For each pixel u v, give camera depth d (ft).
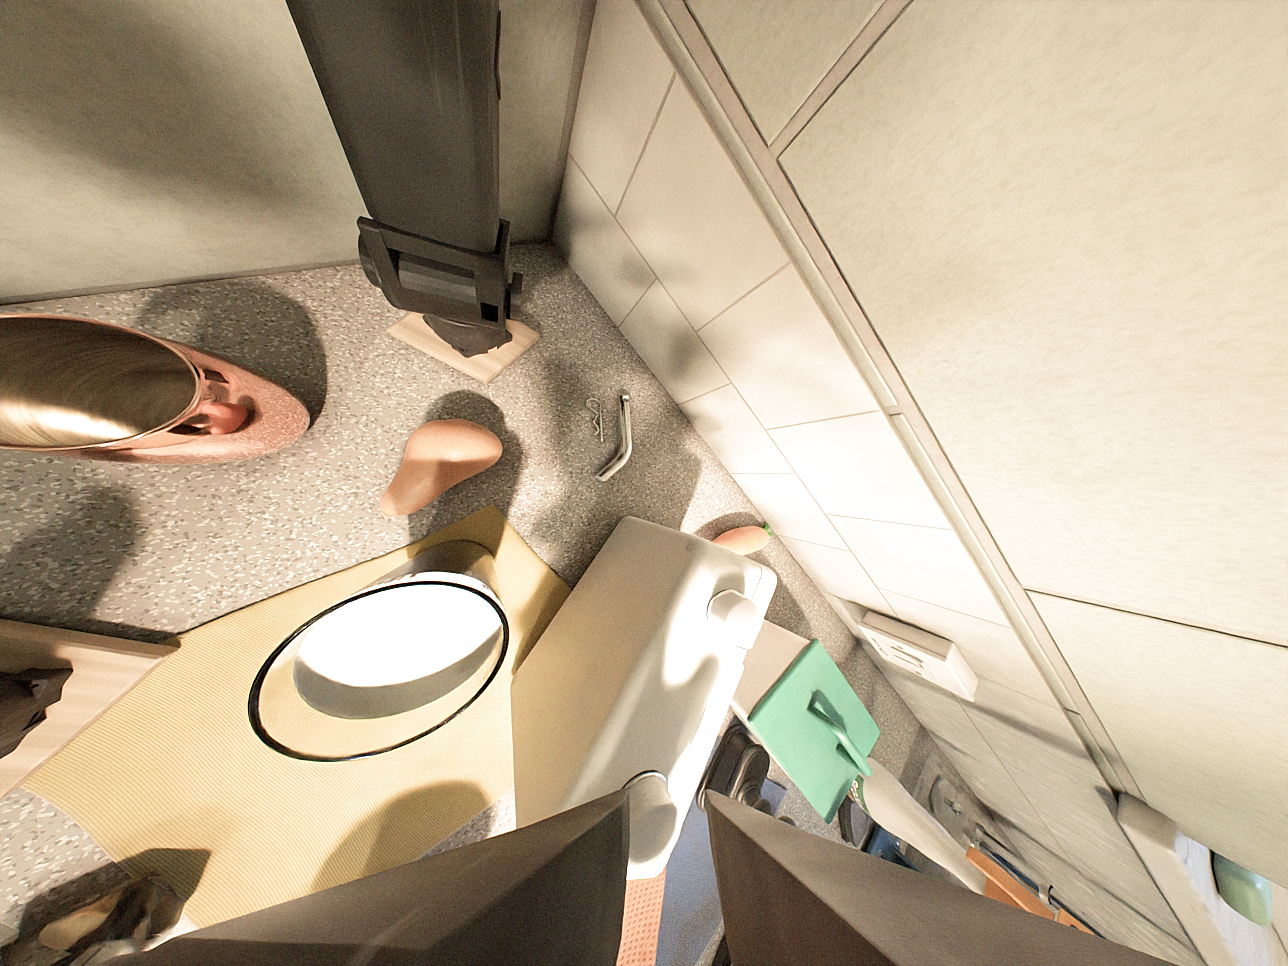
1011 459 0.592
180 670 0.616
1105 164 0.343
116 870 0.557
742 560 0.694
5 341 0.438
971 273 0.468
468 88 0.311
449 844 0.763
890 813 1.033
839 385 0.713
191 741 0.612
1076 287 0.411
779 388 0.840
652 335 1.069
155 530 0.630
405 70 0.295
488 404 0.945
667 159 0.645
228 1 0.400
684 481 1.227
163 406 0.649
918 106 0.402
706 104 0.555
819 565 1.322
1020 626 0.836
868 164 0.467
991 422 0.575
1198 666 0.605
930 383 0.602
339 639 0.428
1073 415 0.493
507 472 0.942
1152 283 0.371
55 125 0.431
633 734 0.518
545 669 0.757
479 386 0.941
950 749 1.654
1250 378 0.368
